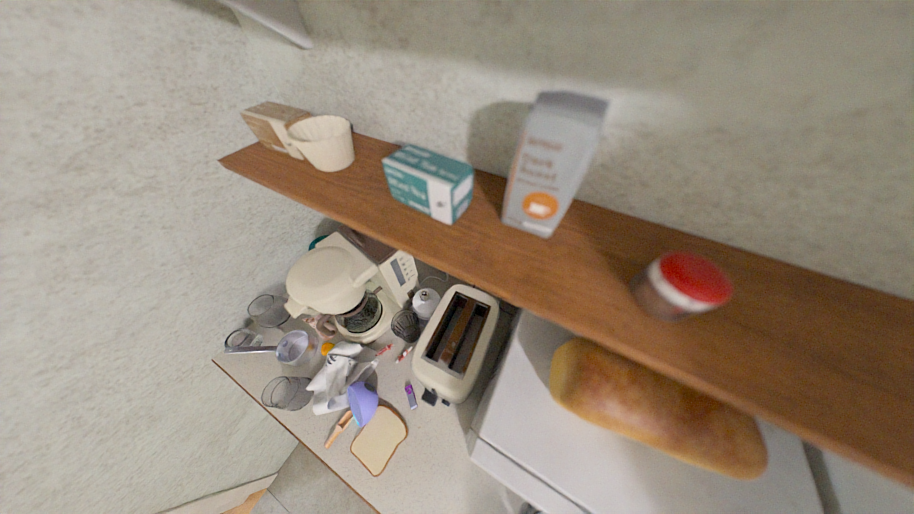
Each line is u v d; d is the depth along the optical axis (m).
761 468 0.248
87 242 0.398
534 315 0.467
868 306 0.262
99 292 0.431
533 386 0.389
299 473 1.140
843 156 0.218
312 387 0.590
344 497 1.090
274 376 0.629
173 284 0.521
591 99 0.213
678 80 0.233
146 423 0.577
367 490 0.494
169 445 0.645
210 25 0.427
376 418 0.562
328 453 0.531
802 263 0.295
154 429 0.597
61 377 0.429
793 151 0.231
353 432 0.555
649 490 0.312
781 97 0.210
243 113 0.417
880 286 0.274
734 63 0.209
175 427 0.641
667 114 0.255
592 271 0.290
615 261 0.299
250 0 0.323
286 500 1.083
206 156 0.489
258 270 0.679
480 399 0.598
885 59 0.175
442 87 0.355
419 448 0.537
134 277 0.463
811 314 0.255
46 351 0.404
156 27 0.378
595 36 0.239
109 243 0.419
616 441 0.344
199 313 0.587
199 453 0.735
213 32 0.433
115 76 0.363
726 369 0.220
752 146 0.242
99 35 0.339
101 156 0.379
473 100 0.347
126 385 0.515
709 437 0.259
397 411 0.581
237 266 0.624
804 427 0.193
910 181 0.210
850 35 0.175
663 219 0.339
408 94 0.392
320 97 0.500
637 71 0.242
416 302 0.630
